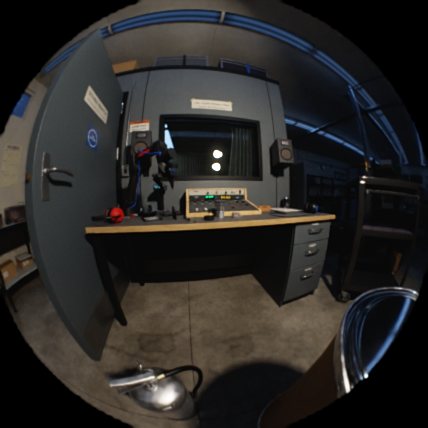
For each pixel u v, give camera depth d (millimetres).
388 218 1270
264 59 1183
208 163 4249
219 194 1178
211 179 1290
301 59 981
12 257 543
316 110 2142
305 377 163
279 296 948
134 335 673
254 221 730
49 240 351
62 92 264
